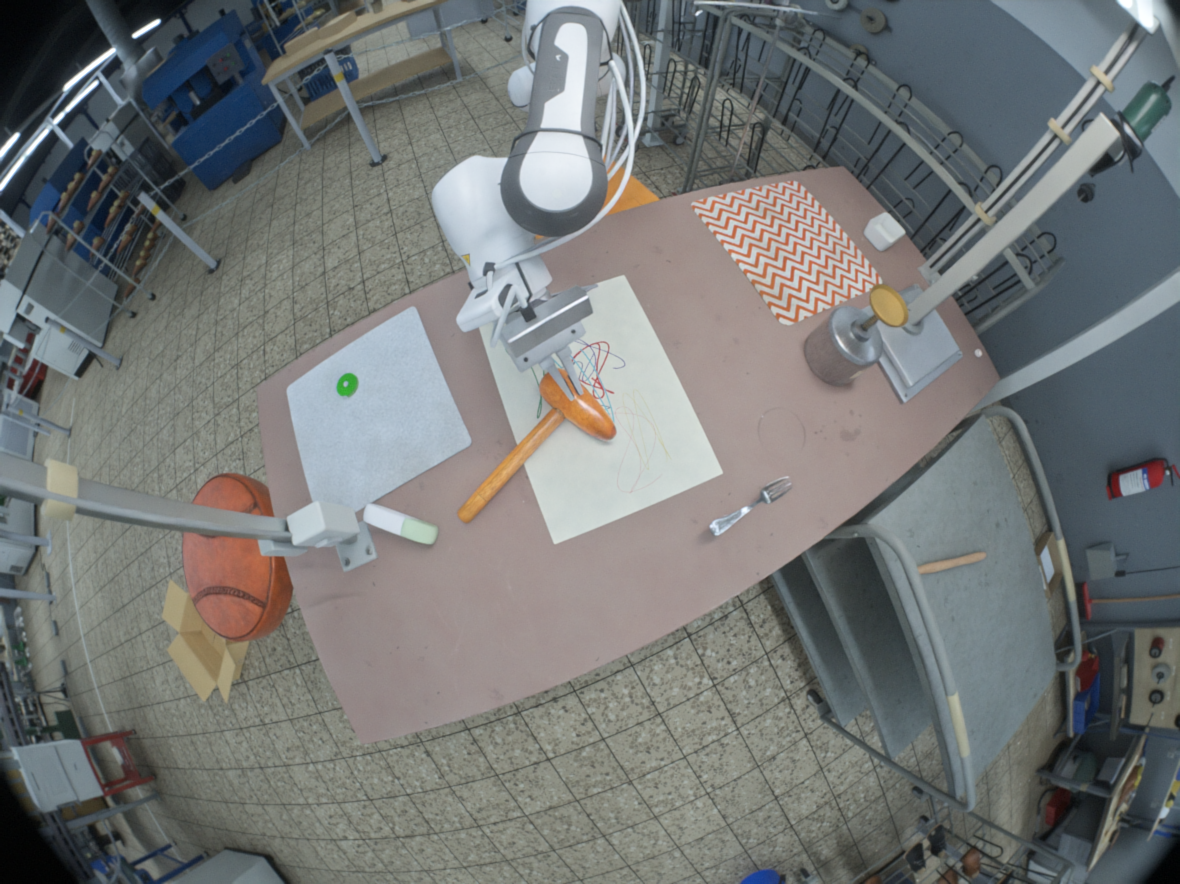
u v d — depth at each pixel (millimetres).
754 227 788
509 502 613
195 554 607
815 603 1194
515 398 659
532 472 626
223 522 292
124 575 1205
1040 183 278
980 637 569
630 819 1143
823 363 650
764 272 751
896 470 645
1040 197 291
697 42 2347
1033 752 1035
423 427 638
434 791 1138
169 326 1741
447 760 1195
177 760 866
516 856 1050
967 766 397
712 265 753
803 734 1261
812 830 1087
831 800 1139
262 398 646
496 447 637
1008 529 641
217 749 997
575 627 562
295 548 431
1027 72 593
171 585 1080
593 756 1239
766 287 740
